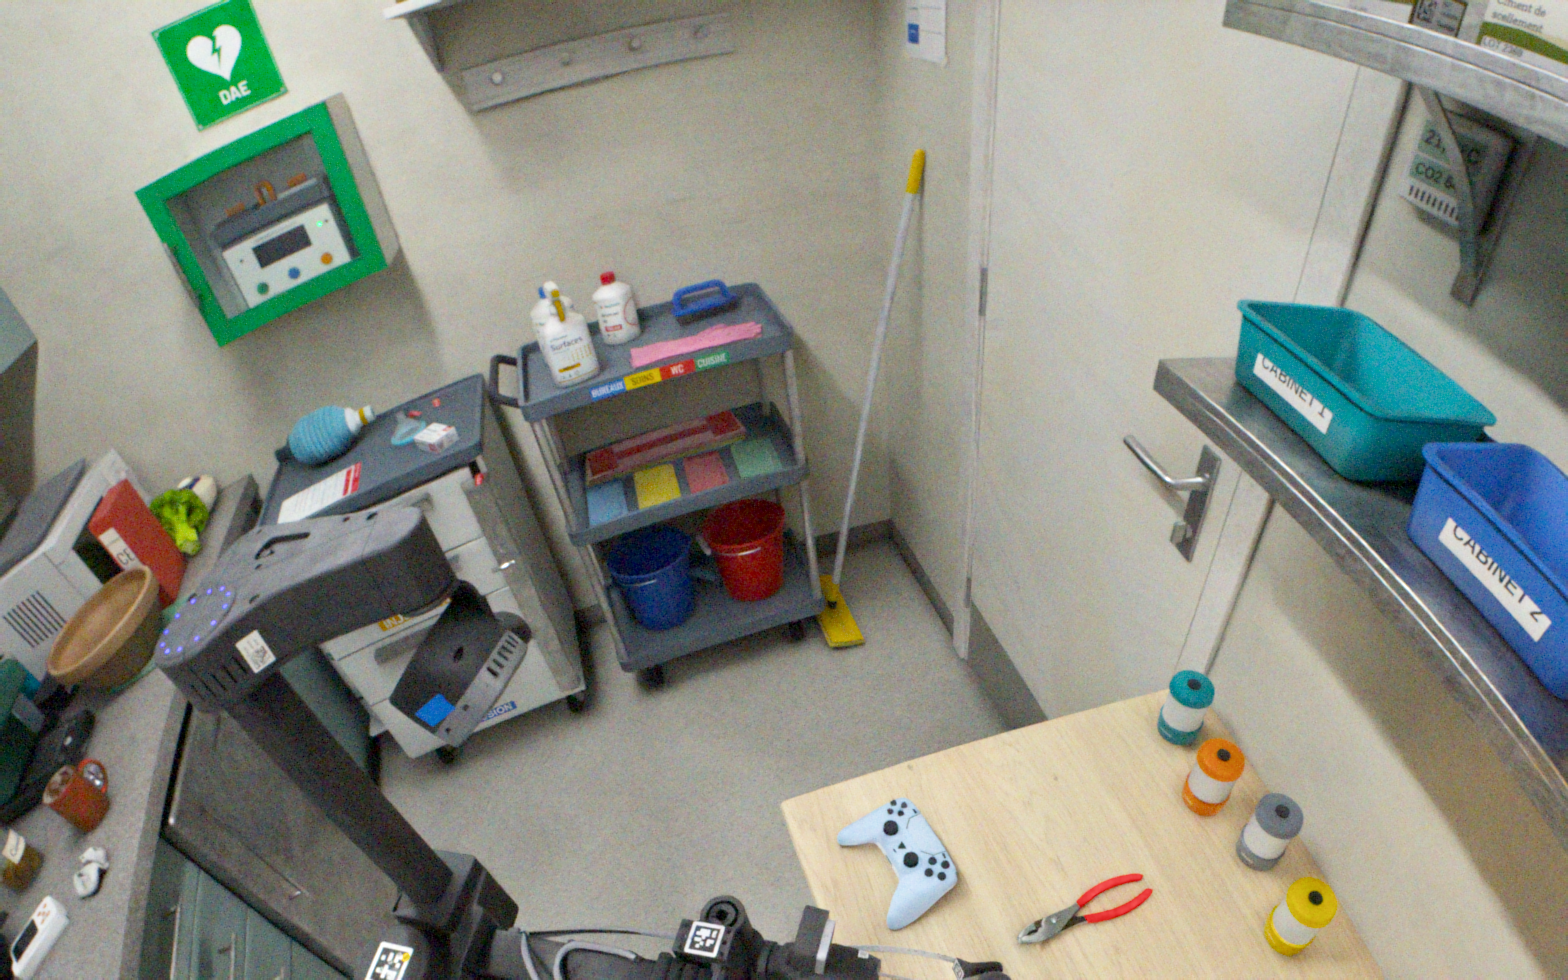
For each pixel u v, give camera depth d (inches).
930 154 44.71
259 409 48.64
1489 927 30.36
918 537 85.59
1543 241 14.86
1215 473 35.99
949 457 68.12
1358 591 30.79
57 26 16.44
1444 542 18.32
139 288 33.77
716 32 37.36
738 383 69.47
